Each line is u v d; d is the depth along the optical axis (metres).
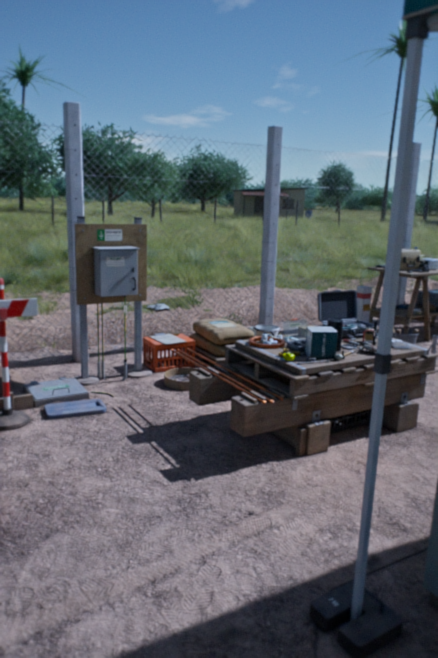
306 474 3.112
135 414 3.878
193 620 2.010
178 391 4.365
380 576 2.282
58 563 2.293
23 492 2.824
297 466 3.202
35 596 2.101
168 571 2.267
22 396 3.870
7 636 1.908
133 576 2.230
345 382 3.356
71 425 3.658
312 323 6.483
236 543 2.467
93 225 4.240
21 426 3.595
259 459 3.272
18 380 4.401
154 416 3.854
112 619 2.002
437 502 2.030
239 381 3.660
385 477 3.108
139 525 2.577
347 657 1.870
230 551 2.410
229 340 4.874
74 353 5.006
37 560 2.308
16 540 2.435
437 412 4.112
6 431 3.532
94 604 2.071
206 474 3.073
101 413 3.875
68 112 4.515
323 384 3.267
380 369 1.767
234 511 2.719
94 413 3.850
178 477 3.029
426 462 3.307
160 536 2.498
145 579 2.215
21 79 39.235
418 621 2.043
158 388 4.417
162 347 4.783
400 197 1.646
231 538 2.502
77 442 3.412
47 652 1.848
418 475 3.144
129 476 3.021
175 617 2.021
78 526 2.553
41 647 1.868
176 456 3.273
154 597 2.118
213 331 4.929
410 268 6.103
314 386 3.233
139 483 2.952
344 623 2.015
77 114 4.553
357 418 3.923
